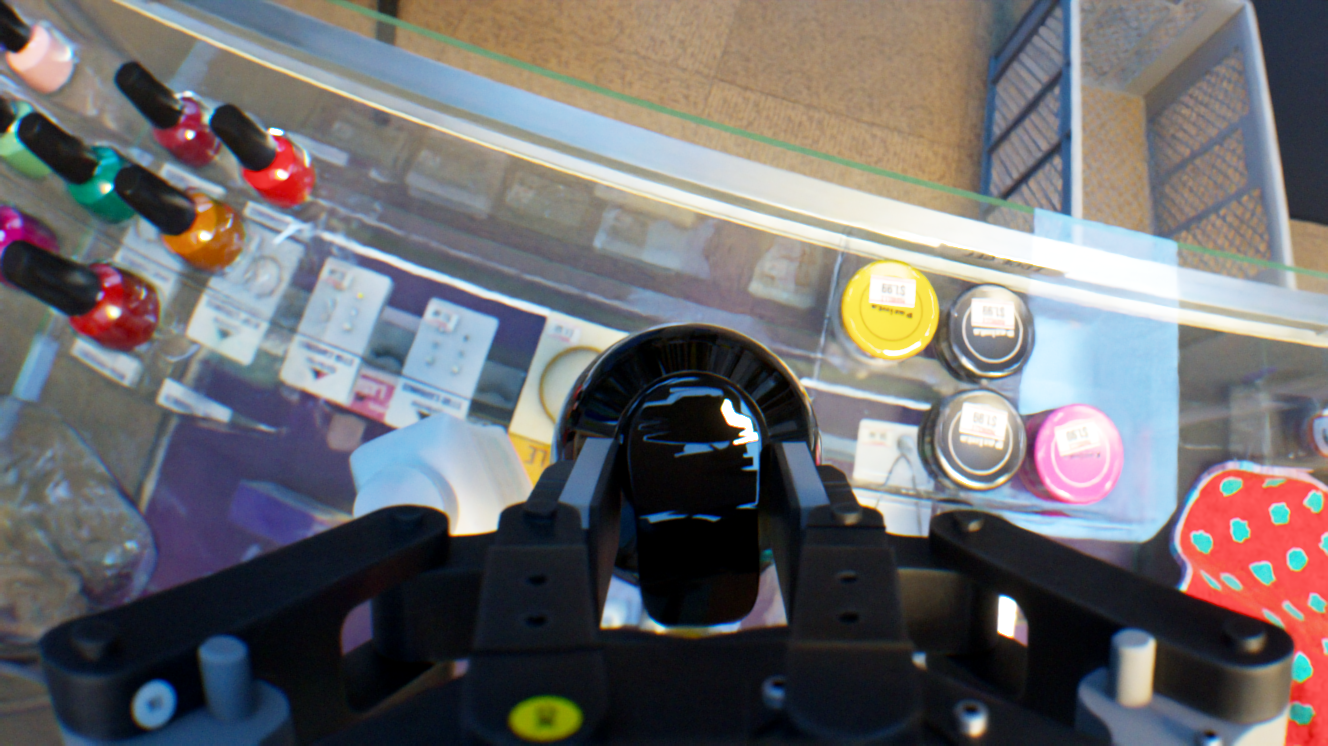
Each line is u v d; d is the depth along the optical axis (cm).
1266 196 119.4
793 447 13.8
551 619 6.0
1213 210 132.7
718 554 10.8
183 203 21.1
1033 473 32.6
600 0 140.8
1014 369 34.5
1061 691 7.8
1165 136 156.6
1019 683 8.7
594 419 16.5
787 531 11.2
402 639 7.2
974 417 32.6
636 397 13.6
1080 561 9.2
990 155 149.4
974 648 9.4
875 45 155.9
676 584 10.5
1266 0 204.3
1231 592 30.8
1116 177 156.2
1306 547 35.5
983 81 159.6
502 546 7.3
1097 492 32.2
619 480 12.7
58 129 18.8
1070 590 8.4
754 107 139.6
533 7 135.1
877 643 6.1
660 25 142.3
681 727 5.4
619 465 12.8
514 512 9.1
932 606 9.6
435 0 128.7
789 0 155.1
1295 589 33.4
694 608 10.4
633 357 17.9
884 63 154.2
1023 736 5.6
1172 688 6.8
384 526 7.8
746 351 19.1
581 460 11.8
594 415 16.6
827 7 157.2
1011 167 149.6
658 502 11.0
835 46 152.7
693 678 6.2
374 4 123.8
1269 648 6.7
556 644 5.6
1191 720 6.4
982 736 5.6
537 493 10.8
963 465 31.3
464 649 7.6
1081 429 33.8
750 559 11.0
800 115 141.8
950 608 9.6
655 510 10.9
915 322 34.4
